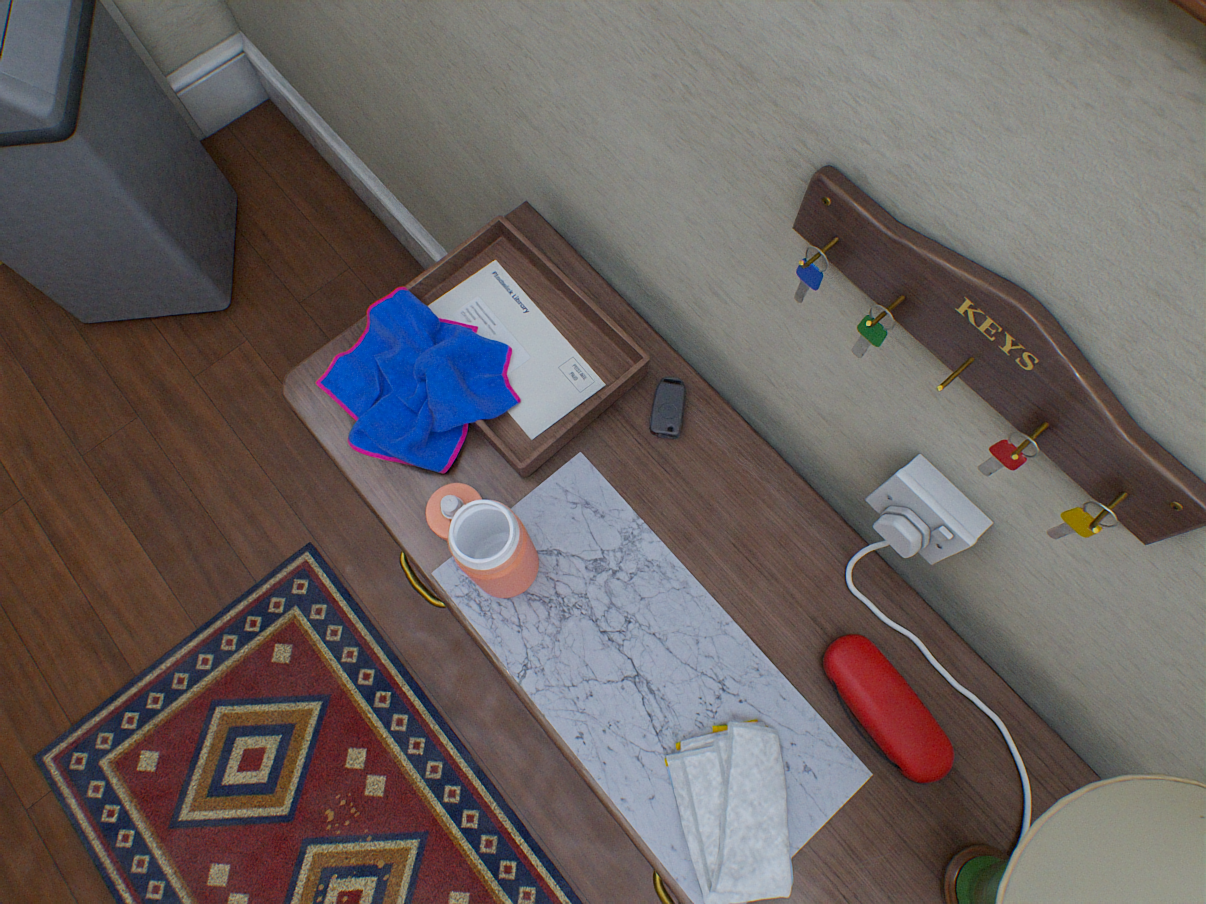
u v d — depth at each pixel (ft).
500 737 5.079
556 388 2.983
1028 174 1.410
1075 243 1.425
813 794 2.528
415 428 2.856
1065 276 1.490
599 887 4.786
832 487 2.959
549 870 4.806
